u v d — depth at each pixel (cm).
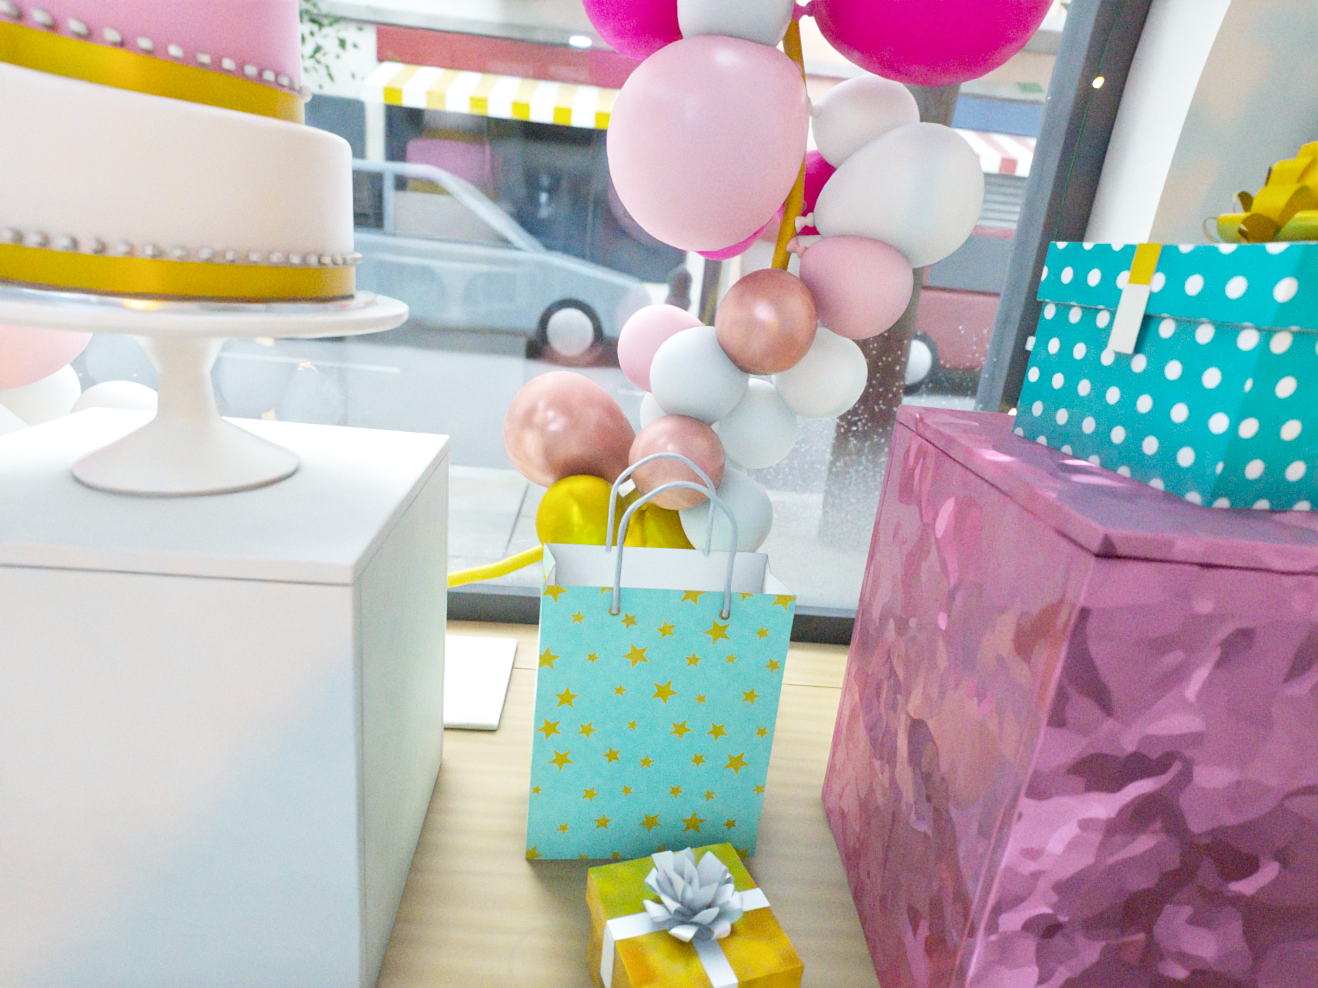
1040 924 39.7
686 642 56.1
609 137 59.8
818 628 98.8
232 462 45.4
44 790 39.7
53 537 36.4
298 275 40.6
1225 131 72.7
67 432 52.1
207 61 36.6
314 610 37.6
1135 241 77.0
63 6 34.5
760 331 62.1
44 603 36.6
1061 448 47.6
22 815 40.0
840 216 65.7
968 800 42.5
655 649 56.0
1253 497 38.3
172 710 38.8
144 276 36.0
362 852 43.1
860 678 62.4
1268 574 33.7
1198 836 37.9
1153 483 41.0
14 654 37.3
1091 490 39.2
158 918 42.7
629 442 73.4
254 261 38.2
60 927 42.3
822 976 53.0
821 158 71.9
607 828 60.4
